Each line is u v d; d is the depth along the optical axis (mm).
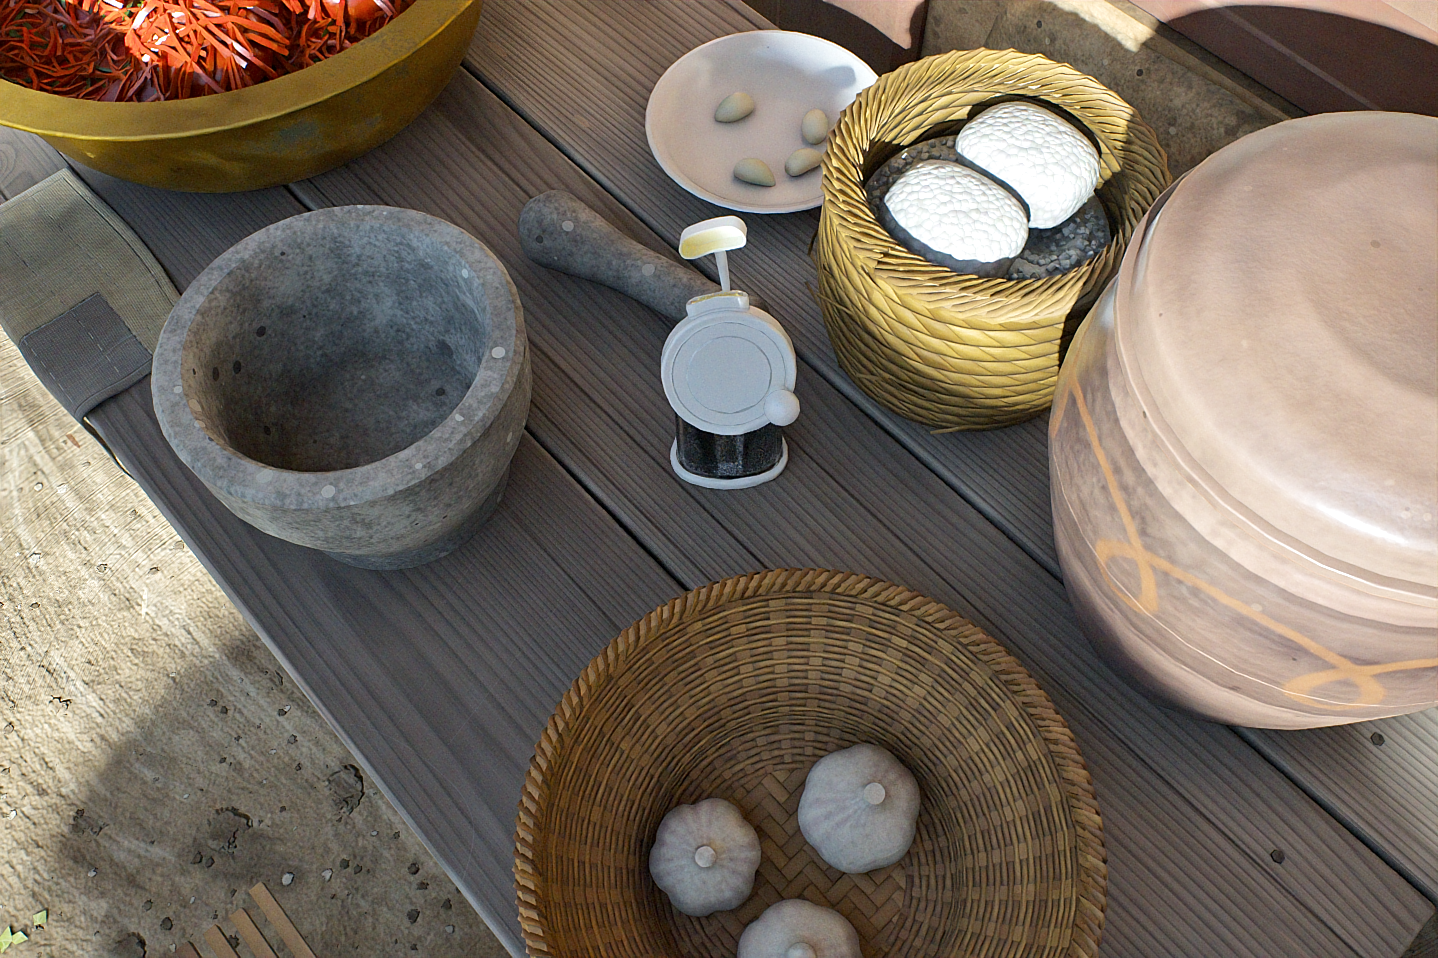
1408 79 594
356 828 1027
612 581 640
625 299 728
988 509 659
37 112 642
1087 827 499
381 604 636
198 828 1029
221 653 1104
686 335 559
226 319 595
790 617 567
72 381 701
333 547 574
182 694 1086
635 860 546
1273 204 432
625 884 537
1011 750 539
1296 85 643
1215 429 406
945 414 642
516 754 597
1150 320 429
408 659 621
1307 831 574
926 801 572
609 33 836
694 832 537
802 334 714
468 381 652
